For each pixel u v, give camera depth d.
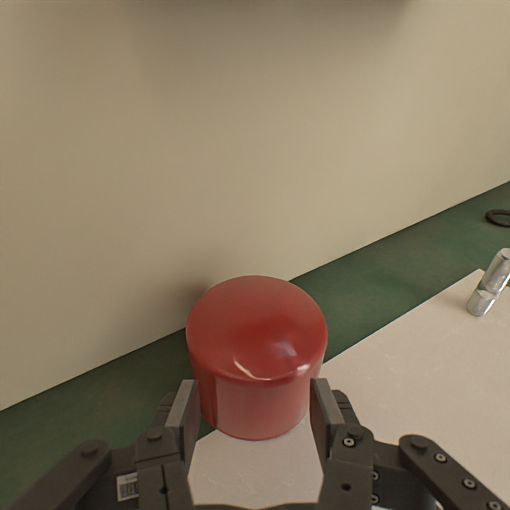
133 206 0.184
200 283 0.245
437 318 0.283
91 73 0.142
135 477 0.113
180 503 0.087
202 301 0.204
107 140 0.159
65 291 0.190
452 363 0.252
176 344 0.254
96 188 0.169
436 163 0.331
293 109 0.206
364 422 0.218
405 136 0.281
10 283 0.171
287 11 0.172
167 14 0.145
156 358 0.245
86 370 0.231
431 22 0.228
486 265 0.335
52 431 0.206
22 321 0.186
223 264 0.247
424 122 0.284
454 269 0.328
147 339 0.247
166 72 0.157
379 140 0.265
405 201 0.338
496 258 0.257
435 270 0.326
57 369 0.217
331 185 0.264
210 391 0.185
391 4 0.203
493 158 0.393
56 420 0.211
